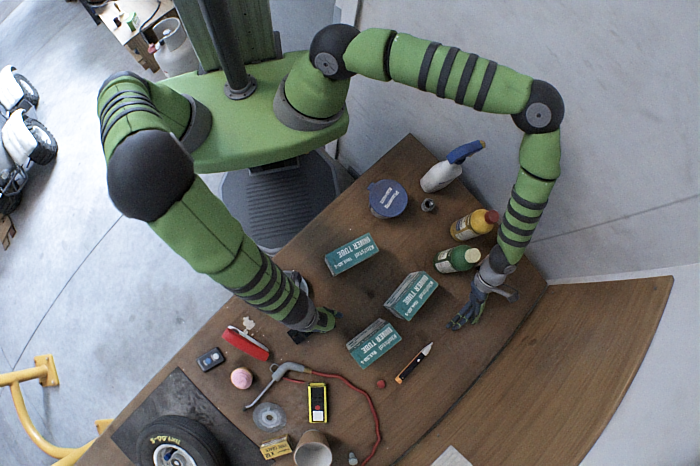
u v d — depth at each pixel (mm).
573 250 786
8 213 1389
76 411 1369
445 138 921
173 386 757
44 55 1716
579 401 475
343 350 834
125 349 1502
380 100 1026
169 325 1563
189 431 669
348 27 498
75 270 1527
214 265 340
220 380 783
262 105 703
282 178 1493
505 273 672
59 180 1593
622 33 296
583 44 373
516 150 719
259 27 608
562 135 565
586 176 582
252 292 426
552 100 398
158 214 284
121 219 1618
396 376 837
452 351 865
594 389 464
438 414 830
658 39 247
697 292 370
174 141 277
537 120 424
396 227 904
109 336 1499
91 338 1477
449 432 746
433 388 842
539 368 668
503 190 881
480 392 795
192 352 786
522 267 930
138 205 259
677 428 246
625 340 477
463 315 885
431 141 991
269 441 753
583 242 728
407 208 917
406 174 934
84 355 1451
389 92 952
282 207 1471
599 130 473
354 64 509
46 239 1521
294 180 1498
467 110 754
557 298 831
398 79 507
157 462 632
